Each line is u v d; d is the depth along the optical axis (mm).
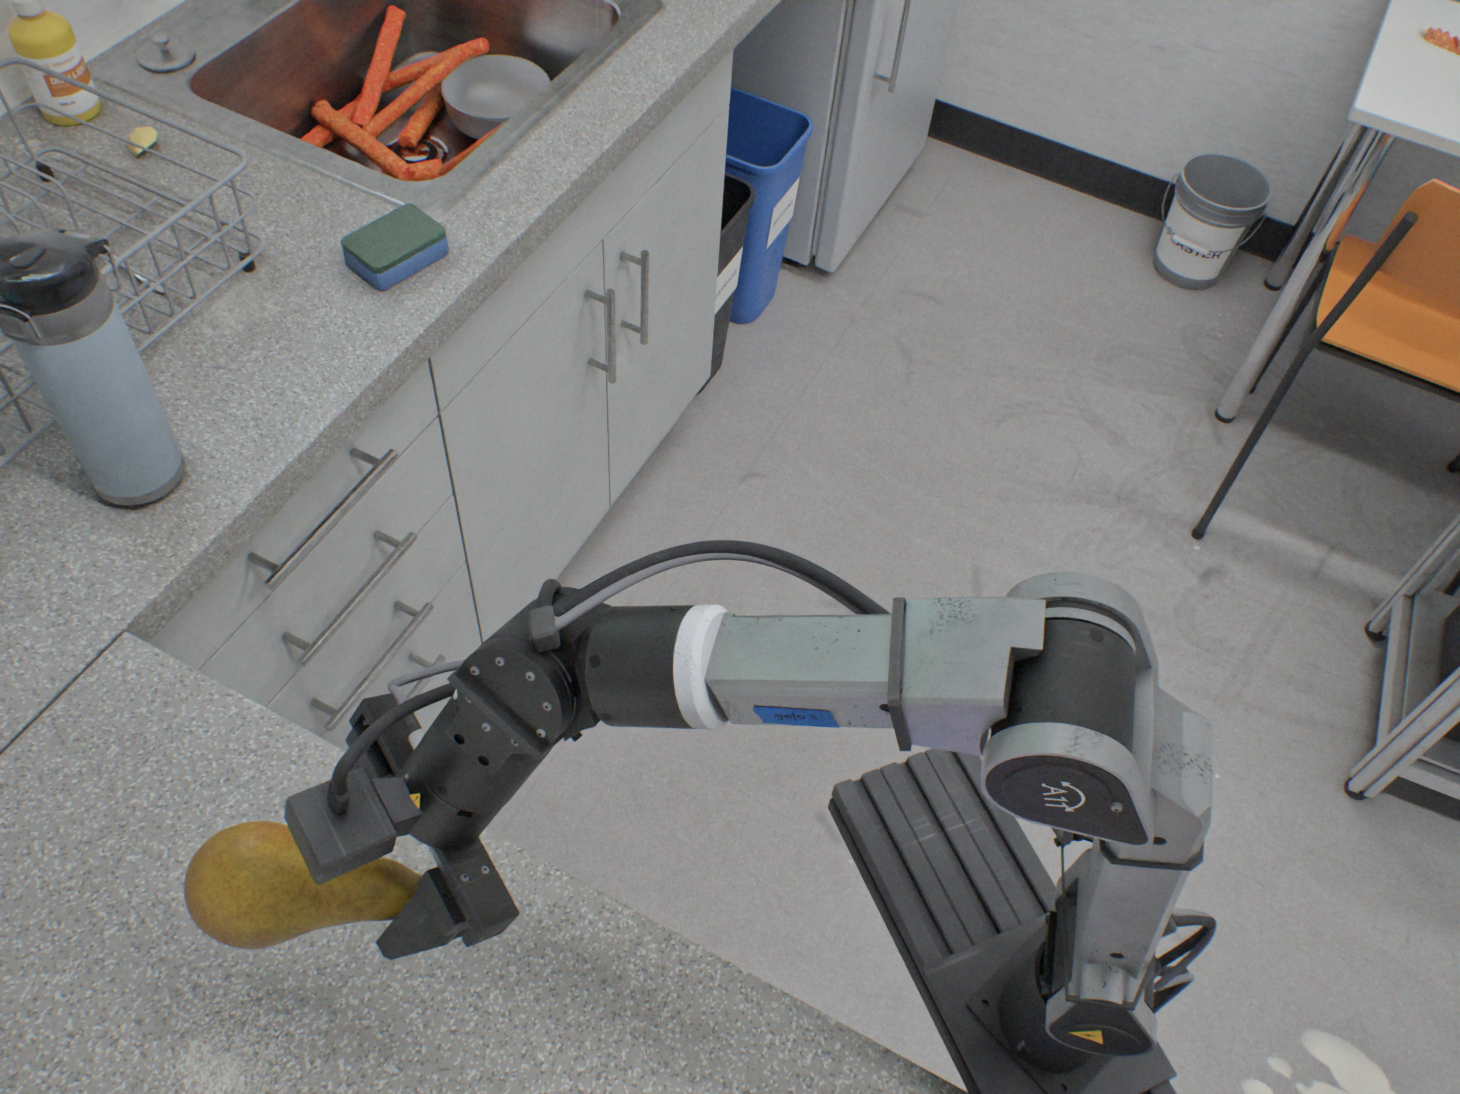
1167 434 2497
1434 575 2065
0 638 990
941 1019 849
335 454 1254
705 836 1902
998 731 498
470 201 1360
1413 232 1790
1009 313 2681
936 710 498
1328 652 2201
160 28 1506
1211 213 2597
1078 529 2329
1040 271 2774
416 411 1366
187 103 1423
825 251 2614
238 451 1124
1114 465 2435
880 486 2356
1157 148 2798
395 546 1387
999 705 485
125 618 1010
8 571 1028
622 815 1912
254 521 1108
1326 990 1830
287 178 1360
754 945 1806
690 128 1731
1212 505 2281
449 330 1281
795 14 2246
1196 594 2257
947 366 2567
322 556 1312
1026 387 2548
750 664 539
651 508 2281
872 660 518
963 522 2318
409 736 671
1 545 1043
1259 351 2372
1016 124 2921
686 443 2384
